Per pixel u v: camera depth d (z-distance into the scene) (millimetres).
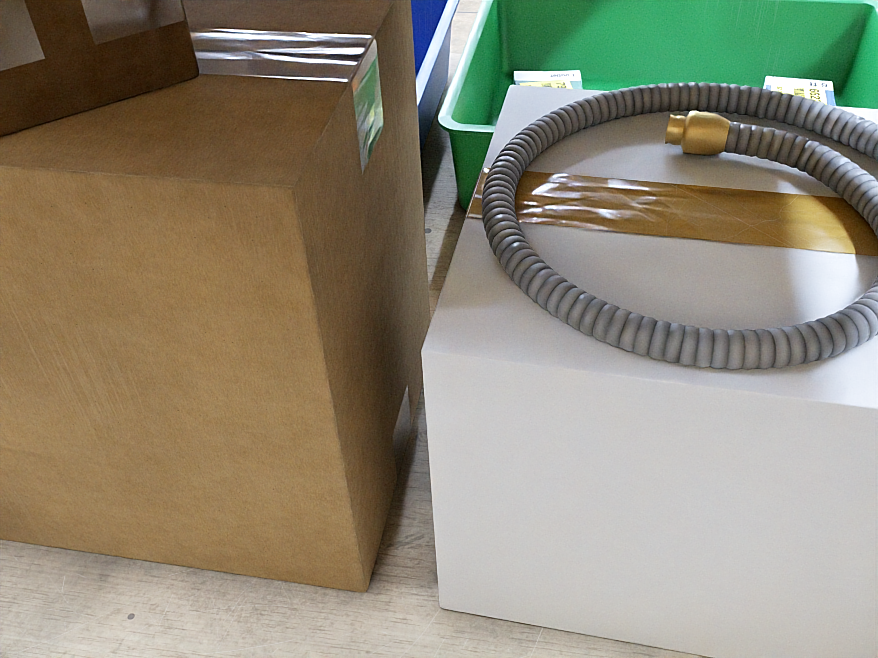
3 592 557
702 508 418
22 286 411
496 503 451
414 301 607
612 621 503
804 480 390
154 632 533
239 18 462
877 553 412
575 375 377
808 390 361
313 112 385
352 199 426
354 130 418
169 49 397
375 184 468
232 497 499
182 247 375
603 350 383
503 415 404
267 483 483
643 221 450
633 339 370
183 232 369
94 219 374
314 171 365
